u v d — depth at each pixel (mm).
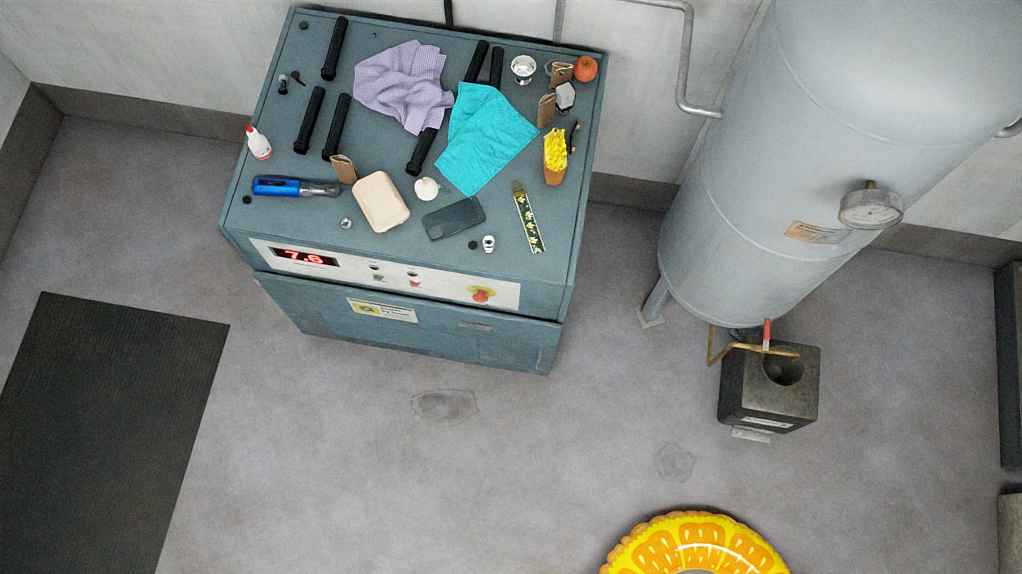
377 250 1859
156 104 2891
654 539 2441
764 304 2171
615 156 2669
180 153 3067
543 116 1927
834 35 1294
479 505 2626
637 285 2902
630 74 2221
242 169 1935
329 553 2568
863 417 2743
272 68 2030
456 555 2571
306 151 1927
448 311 2151
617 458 2685
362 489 2639
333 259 1959
